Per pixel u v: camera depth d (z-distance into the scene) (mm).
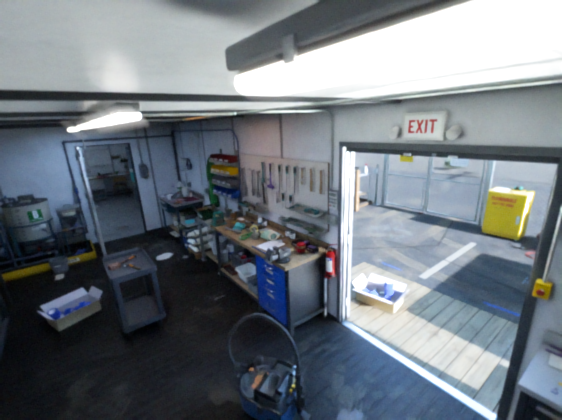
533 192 5289
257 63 393
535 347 1914
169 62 663
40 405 2569
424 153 2250
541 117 1646
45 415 2475
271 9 384
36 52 532
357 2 248
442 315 3492
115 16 383
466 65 887
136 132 6195
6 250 4798
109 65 665
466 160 6206
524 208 5153
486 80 1305
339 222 3073
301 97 1676
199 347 3164
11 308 4038
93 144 5793
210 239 5126
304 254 3208
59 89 987
